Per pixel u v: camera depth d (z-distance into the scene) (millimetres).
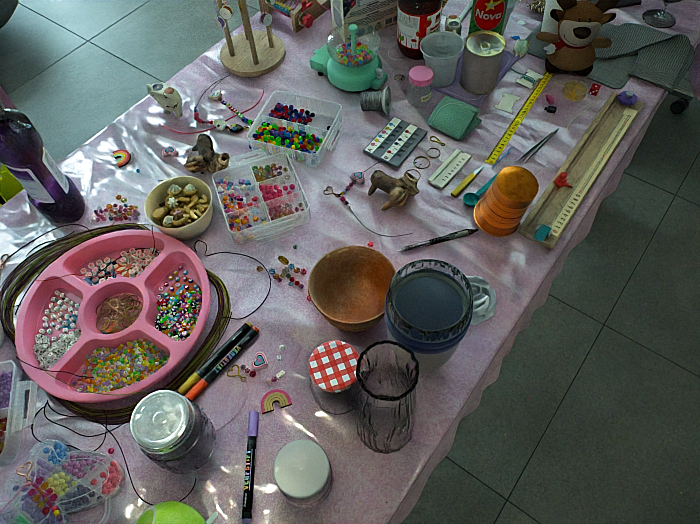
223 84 1139
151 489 718
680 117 2074
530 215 914
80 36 2486
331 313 830
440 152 1015
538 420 1490
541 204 925
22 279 896
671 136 2025
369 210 949
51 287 878
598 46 1065
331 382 683
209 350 817
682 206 1853
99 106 2230
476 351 803
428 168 995
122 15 2560
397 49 1178
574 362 1574
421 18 1064
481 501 1387
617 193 1893
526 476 1415
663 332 1612
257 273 889
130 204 976
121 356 801
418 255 896
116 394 756
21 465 740
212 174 1007
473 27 1088
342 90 1115
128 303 865
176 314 838
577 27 1015
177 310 846
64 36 2491
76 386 794
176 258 894
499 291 855
